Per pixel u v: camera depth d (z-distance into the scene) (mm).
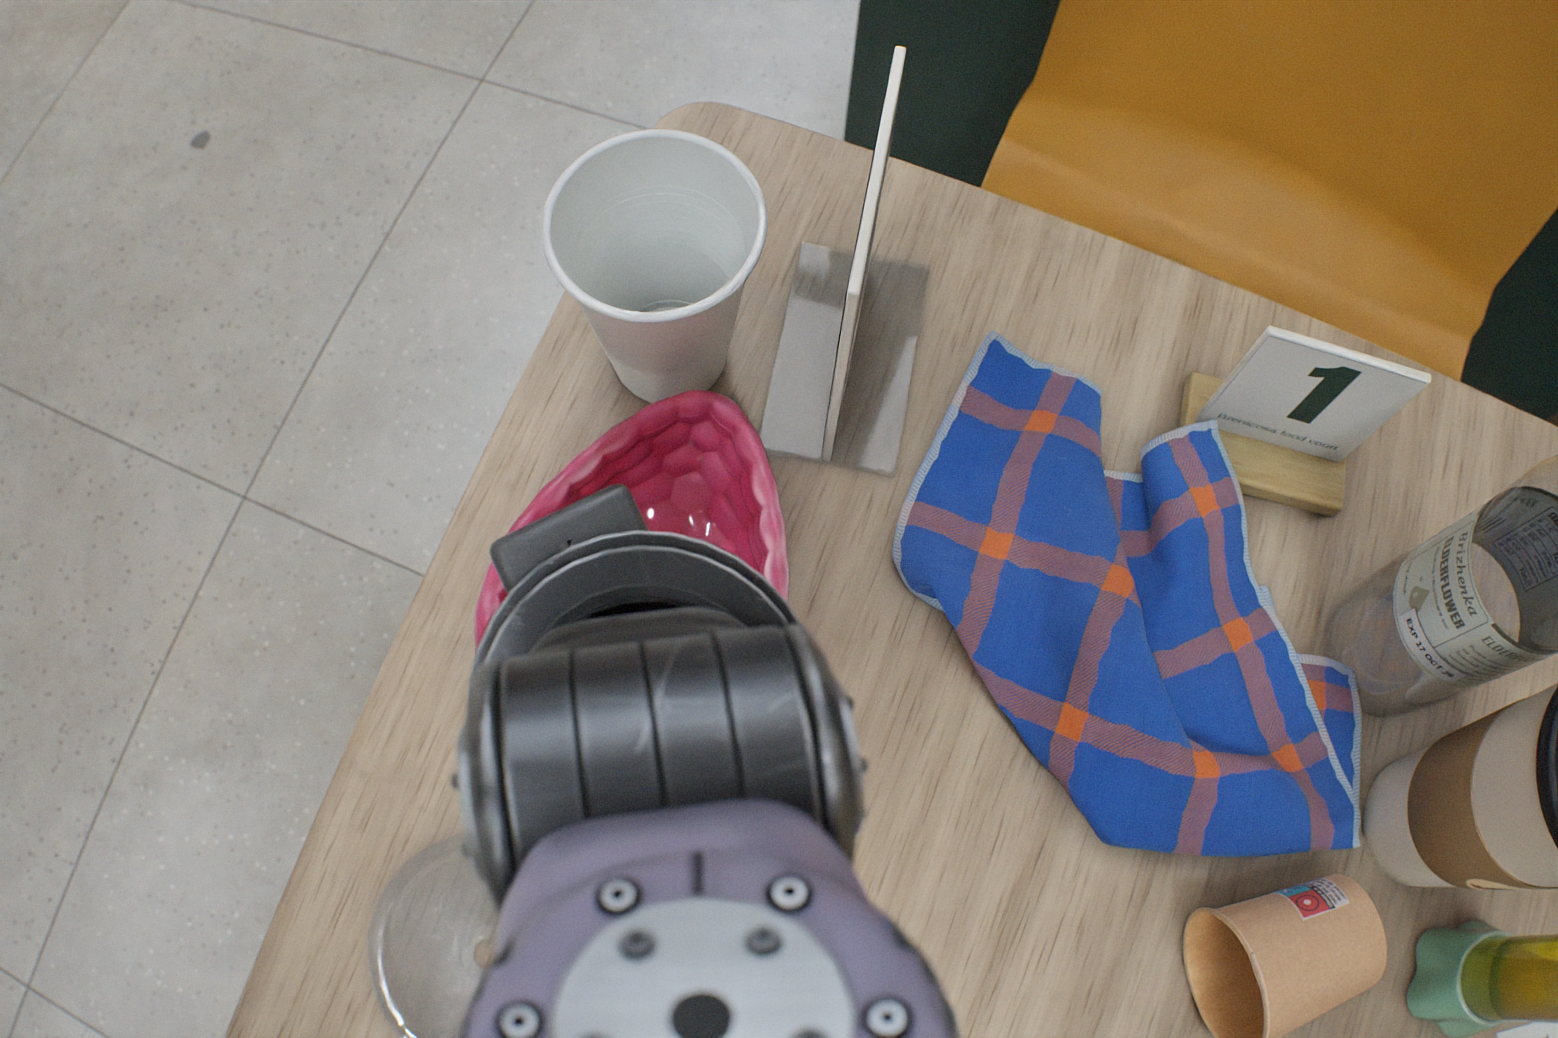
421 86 1479
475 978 452
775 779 145
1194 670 488
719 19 1521
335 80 1483
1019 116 891
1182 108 858
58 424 1317
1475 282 836
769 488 462
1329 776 480
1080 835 476
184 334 1358
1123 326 552
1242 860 473
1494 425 542
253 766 1195
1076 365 545
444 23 1515
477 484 520
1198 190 892
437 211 1416
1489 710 494
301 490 1297
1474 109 738
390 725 485
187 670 1226
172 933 1132
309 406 1330
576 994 106
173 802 1178
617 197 474
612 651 158
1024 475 510
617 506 251
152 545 1271
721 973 108
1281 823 462
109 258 1392
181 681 1222
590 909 115
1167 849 463
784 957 109
